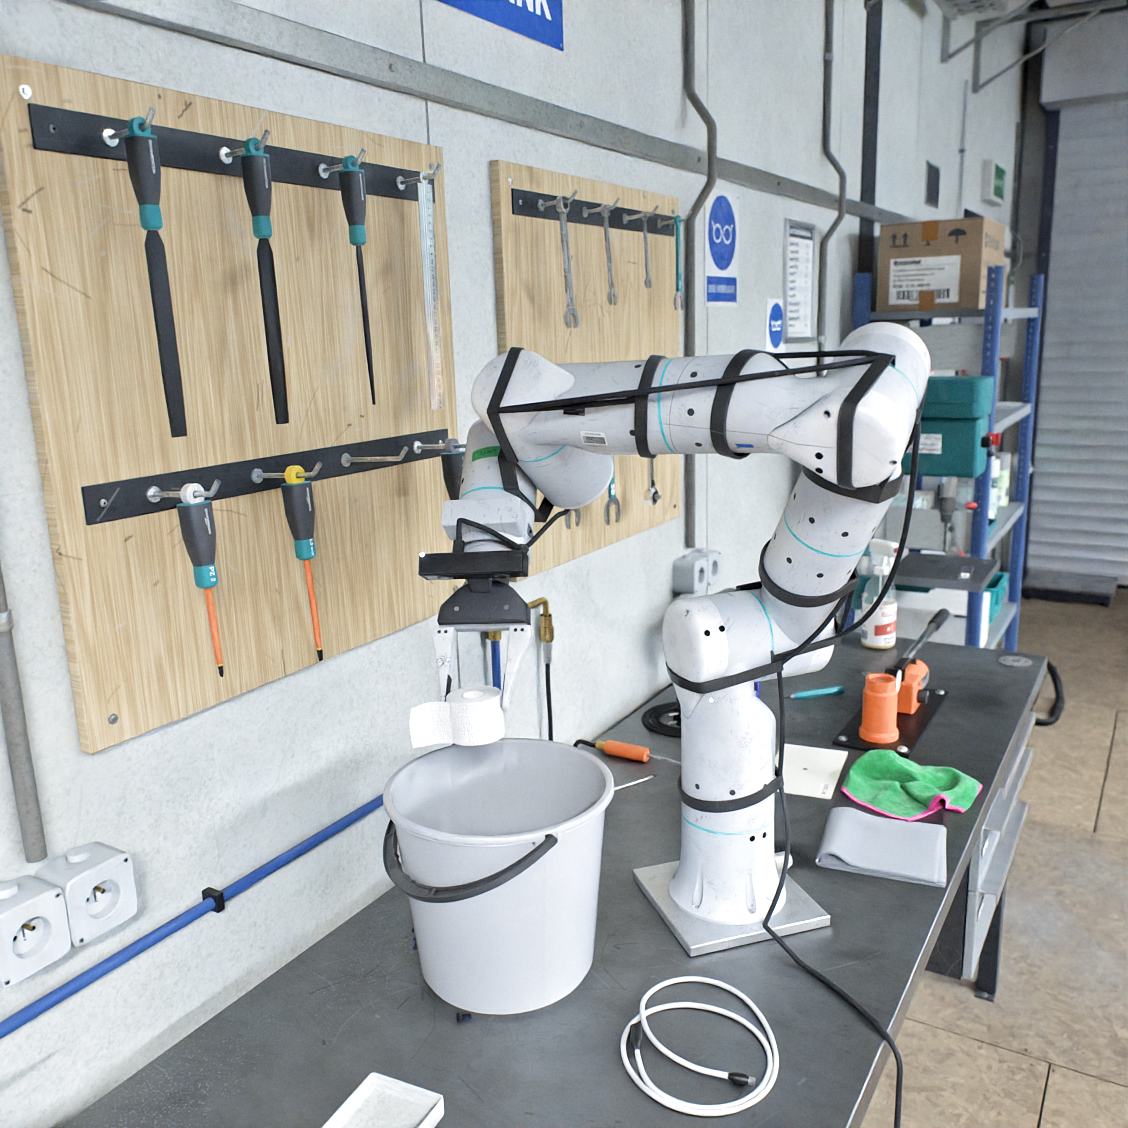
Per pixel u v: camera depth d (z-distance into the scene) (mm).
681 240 2189
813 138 2853
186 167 1088
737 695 1267
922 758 1837
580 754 1312
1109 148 5753
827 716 2045
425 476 1489
